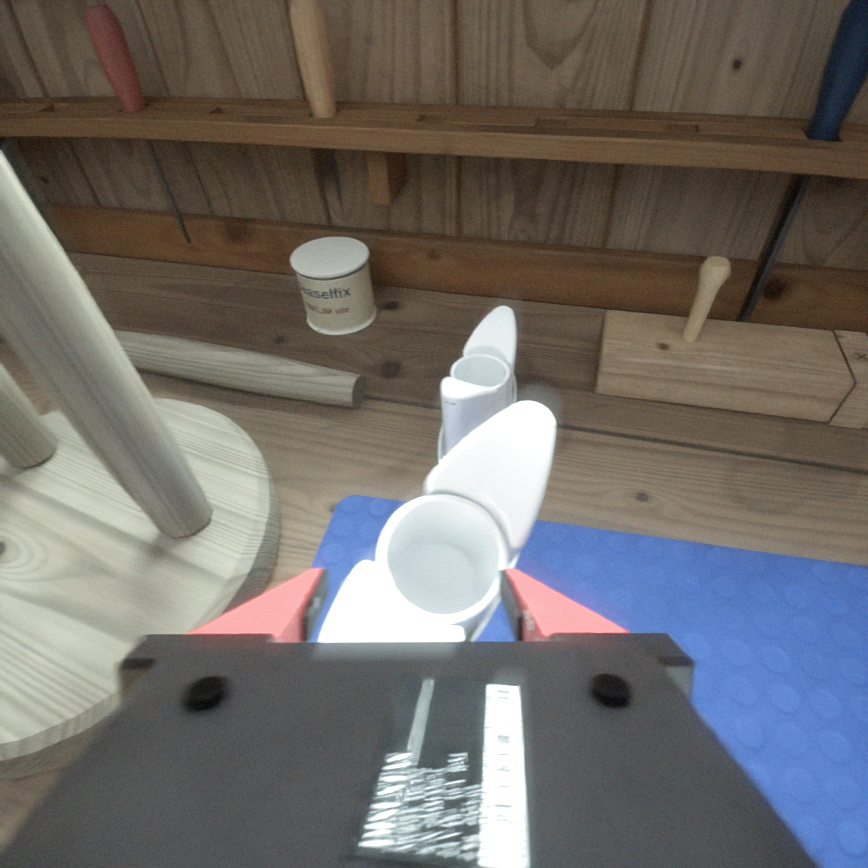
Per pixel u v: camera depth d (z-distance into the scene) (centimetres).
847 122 40.7
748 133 38.9
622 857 5.4
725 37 39.1
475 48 43.8
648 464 40.8
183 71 51.0
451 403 34.9
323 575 16.4
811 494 38.3
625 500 38.6
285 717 7.4
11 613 30.1
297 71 48.8
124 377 25.2
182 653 9.0
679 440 42.4
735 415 44.0
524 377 48.5
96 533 33.6
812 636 30.9
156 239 64.1
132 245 65.7
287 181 56.6
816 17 36.6
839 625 31.2
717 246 50.1
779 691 28.9
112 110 50.3
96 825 5.6
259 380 46.0
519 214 52.8
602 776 6.5
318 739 7.0
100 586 31.0
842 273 47.4
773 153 37.3
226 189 59.1
